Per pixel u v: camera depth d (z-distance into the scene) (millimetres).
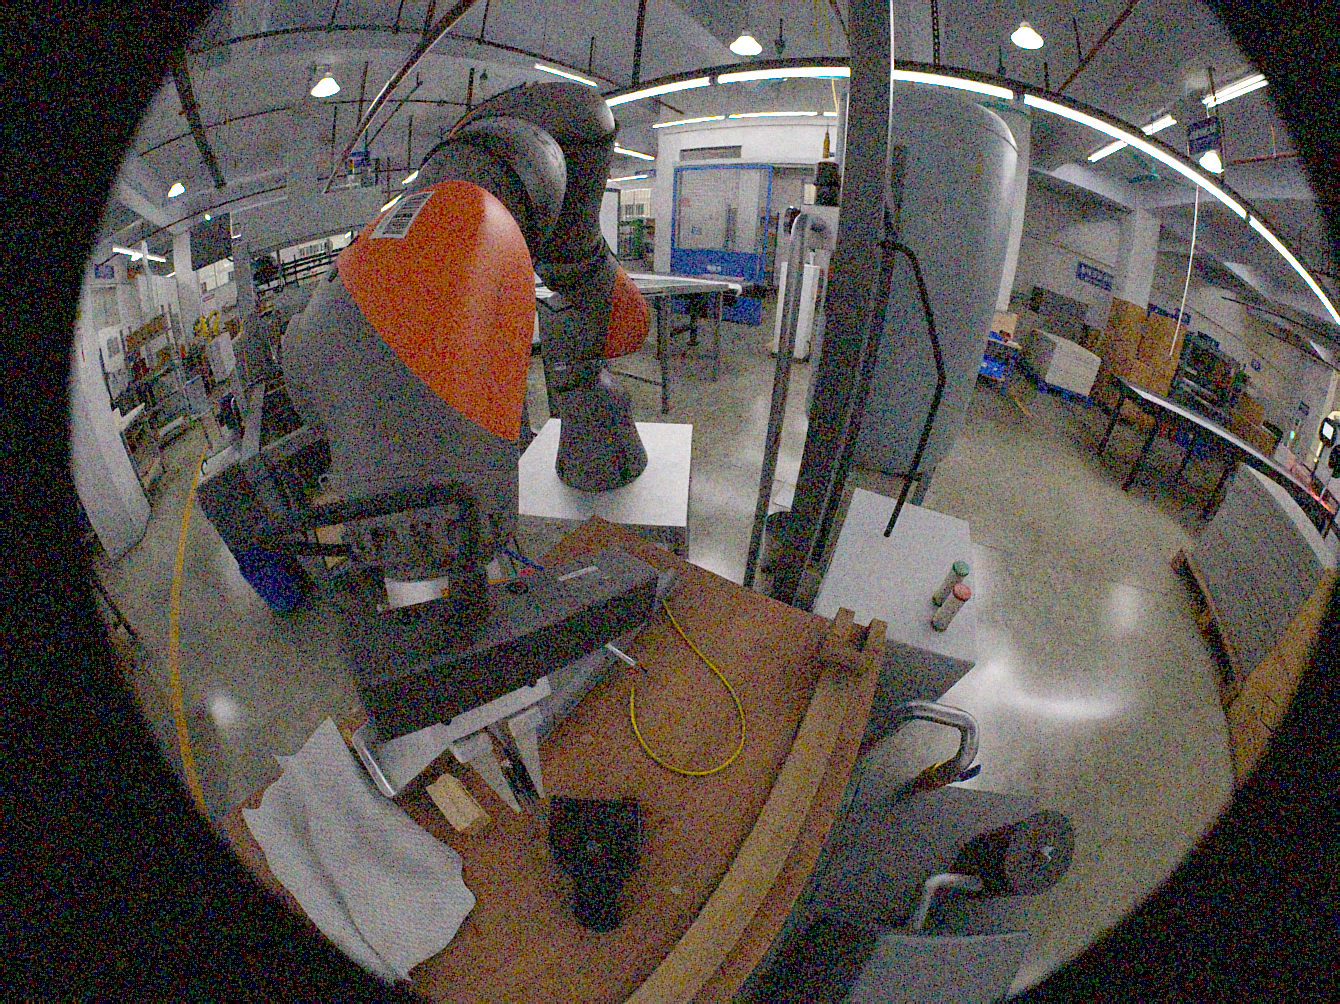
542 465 885
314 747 143
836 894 221
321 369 106
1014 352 3361
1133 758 372
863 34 213
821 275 8087
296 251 5816
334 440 112
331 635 812
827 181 449
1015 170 836
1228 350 3021
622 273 657
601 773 245
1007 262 3381
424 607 86
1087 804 343
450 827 151
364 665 55
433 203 128
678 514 769
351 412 109
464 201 137
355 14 876
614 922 104
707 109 4319
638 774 250
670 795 234
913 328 1075
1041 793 475
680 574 487
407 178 5449
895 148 802
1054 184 4566
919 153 845
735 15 2368
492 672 84
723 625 418
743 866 166
